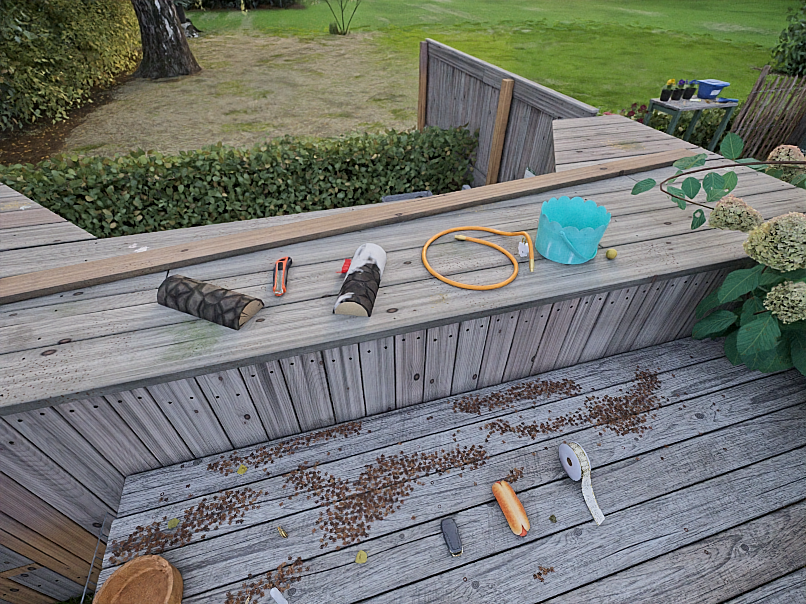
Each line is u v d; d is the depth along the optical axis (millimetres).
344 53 9255
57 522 1056
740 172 1610
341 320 921
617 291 1105
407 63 8418
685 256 1131
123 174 2937
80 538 1135
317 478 995
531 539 894
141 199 3073
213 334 885
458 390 1198
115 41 7201
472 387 1210
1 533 1018
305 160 3243
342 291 945
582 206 1153
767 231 930
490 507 945
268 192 3416
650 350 1337
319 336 881
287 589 820
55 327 903
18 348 852
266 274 1061
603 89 6947
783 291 895
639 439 1083
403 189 3584
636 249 1159
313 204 3603
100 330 895
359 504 947
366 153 3339
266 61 8521
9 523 1002
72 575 1253
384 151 3396
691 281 1180
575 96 6566
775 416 1141
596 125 2089
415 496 965
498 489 945
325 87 6875
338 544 884
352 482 990
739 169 1634
